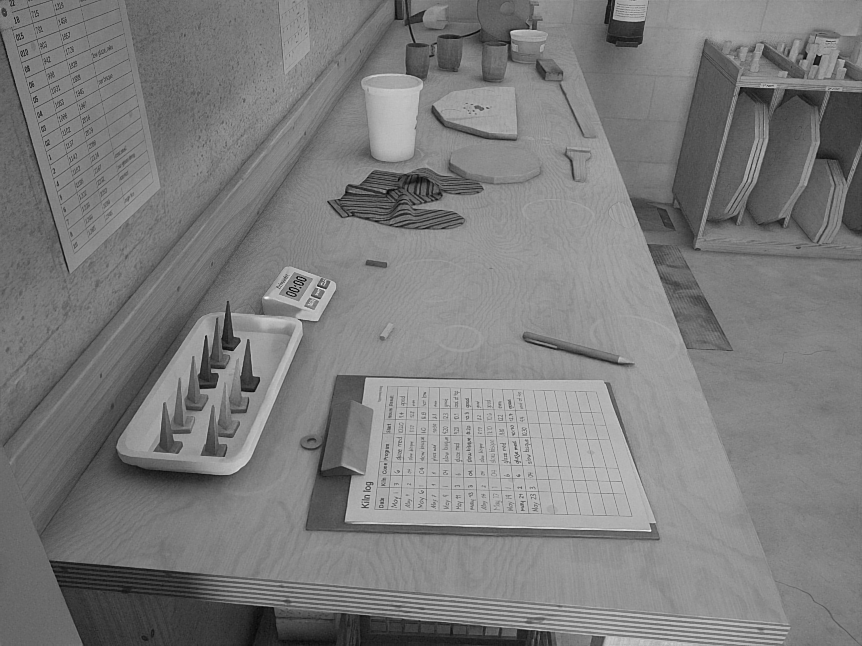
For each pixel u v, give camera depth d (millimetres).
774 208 3001
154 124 838
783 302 2734
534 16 2278
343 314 953
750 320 2618
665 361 882
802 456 2017
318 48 1615
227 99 1068
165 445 708
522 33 2215
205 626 1126
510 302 990
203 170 994
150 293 815
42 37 615
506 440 746
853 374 2353
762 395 2246
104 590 629
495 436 750
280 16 1304
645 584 607
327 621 1340
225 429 739
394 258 1090
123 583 621
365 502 669
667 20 3067
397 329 926
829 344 2499
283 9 1320
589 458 726
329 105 1680
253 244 1116
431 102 1796
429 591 596
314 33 1569
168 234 896
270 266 1058
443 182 1342
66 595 658
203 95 977
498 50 1923
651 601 593
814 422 2143
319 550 628
